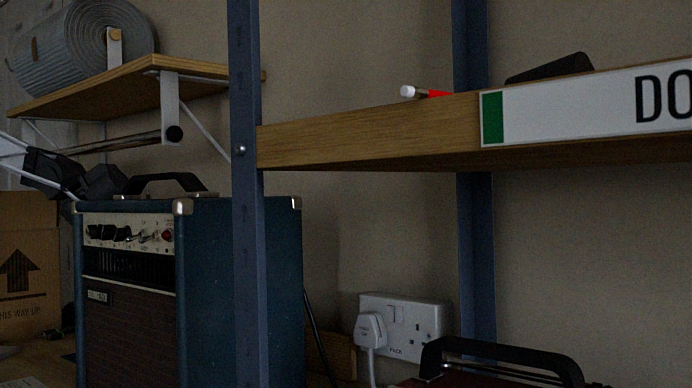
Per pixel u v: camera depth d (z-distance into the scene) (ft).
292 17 3.489
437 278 2.771
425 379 1.698
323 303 3.335
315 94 3.356
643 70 0.894
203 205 2.142
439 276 2.763
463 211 2.505
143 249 2.345
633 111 0.906
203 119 4.201
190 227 2.102
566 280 2.328
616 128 0.924
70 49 4.063
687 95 0.853
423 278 2.830
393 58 2.941
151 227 2.294
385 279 3.002
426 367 1.703
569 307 2.321
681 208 2.034
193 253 2.108
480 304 2.525
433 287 2.788
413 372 2.882
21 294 4.154
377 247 3.037
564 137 0.984
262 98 3.708
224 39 3.997
